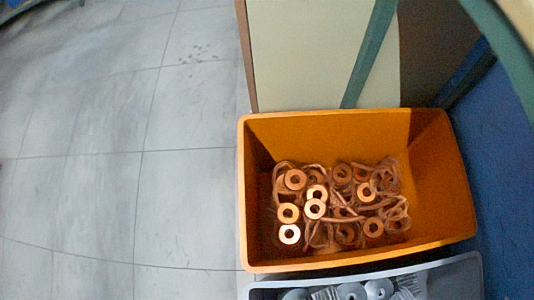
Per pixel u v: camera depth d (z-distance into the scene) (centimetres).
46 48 119.6
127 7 126.6
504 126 39.4
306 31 44.2
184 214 78.6
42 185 82.6
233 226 77.0
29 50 122.0
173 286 69.3
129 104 96.4
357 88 49.6
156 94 97.6
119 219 77.7
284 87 60.2
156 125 91.8
